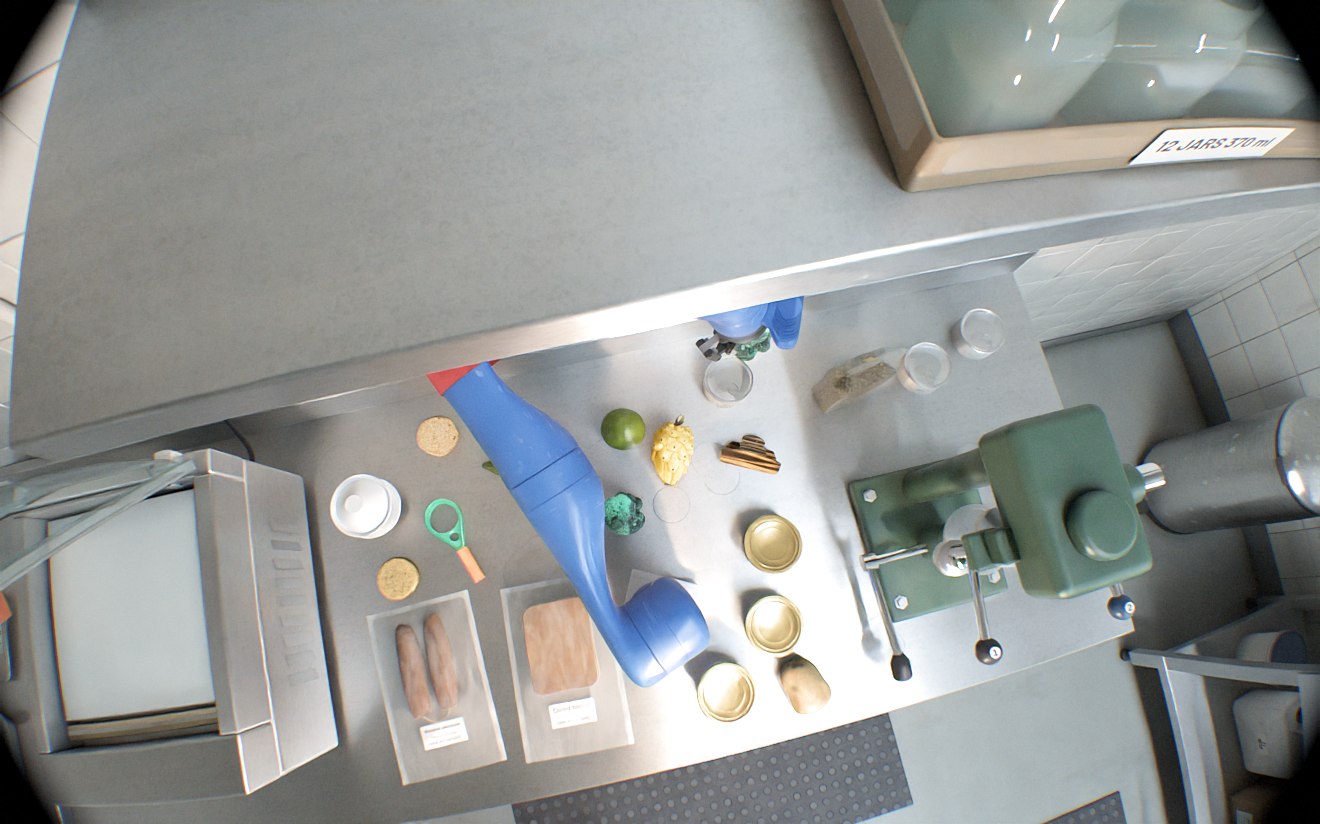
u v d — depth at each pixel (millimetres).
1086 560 610
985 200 263
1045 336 1878
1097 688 1784
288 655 856
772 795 1707
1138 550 613
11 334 611
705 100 273
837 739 1745
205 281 250
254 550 839
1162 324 2072
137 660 754
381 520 973
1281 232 1341
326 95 272
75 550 785
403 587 999
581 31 281
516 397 667
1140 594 1852
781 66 278
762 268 254
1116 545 594
